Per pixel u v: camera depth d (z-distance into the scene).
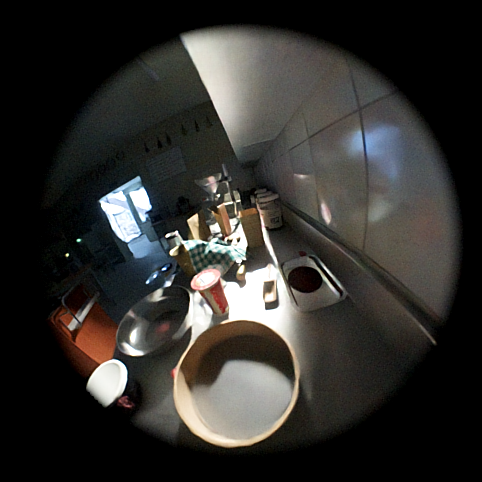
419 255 0.117
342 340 0.205
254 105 0.260
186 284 0.504
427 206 0.096
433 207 0.089
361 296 0.234
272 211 0.684
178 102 2.080
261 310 0.326
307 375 0.174
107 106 1.291
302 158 0.408
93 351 0.722
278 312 0.308
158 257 3.547
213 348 0.260
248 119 0.334
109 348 0.913
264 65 0.135
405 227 0.134
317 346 0.213
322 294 0.313
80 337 0.673
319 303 0.294
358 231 0.242
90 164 2.588
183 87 1.703
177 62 1.129
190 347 0.218
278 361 0.210
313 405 0.132
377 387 0.117
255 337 0.254
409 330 0.116
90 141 1.803
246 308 0.343
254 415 0.138
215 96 0.194
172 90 1.677
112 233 3.664
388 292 0.161
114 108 1.421
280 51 0.108
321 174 0.327
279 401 0.150
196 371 0.213
